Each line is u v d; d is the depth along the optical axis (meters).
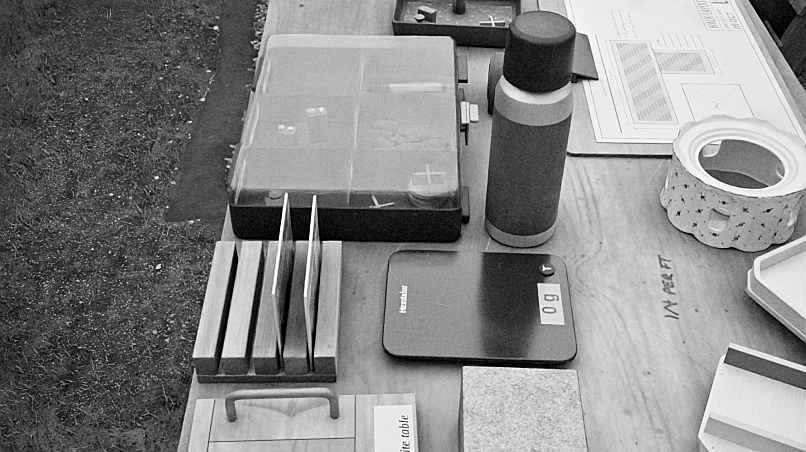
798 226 1.107
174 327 2.128
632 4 1.512
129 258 2.303
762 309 1.004
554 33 0.918
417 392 0.917
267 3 3.310
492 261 1.034
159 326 2.130
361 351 0.958
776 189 1.039
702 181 1.042
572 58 0.937
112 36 3.131
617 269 1.051
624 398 0.912
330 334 0.922
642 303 1.010
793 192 1.028
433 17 1.448
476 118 1.164
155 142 2.674
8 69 2.969
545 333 0.953
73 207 2.452
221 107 2.804
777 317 0.960
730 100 1.299
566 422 0.792
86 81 2.918
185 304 2.183
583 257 1.066
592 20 1.472
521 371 0.835
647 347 0.962
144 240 2.352
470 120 1.162
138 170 2.572
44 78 2.925
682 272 1.047
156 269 2.275
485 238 1.091
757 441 0.829
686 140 1.108
